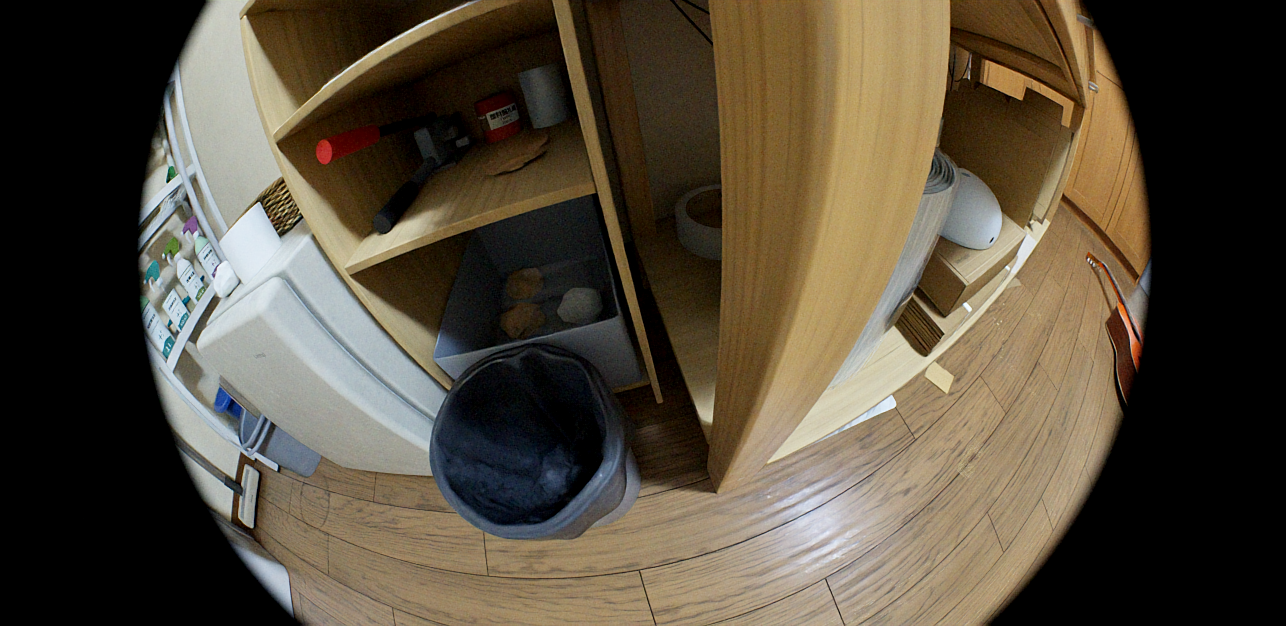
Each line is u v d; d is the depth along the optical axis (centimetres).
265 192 21.6
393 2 27.4
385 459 33.5
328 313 22.5
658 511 38.1
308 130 17.8
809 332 9.8
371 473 40.4
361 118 27.7
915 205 7.4
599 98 57.8
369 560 22.7
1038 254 51.6
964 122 58.3
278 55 10.5
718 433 25.3
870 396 32.1
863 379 34.4
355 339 26.1
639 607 24.8
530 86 41.8
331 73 20.1
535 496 35.9
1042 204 37.3
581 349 39.3
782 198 7.6
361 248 25.6
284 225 26.7
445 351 38.5
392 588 19.4
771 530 32.1
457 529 34.4
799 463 39.8
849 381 34.8
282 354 15.8
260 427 23.1
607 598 26.3
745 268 11.4
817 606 19.0
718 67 8.5
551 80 42.2
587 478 40.9
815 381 13.7
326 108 16.6
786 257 8.2
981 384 35.8
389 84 27.0
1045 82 26.7
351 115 25.4
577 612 24.0
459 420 29.4
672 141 67.2
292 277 17.9
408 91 40.3
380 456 32.6
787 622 18.3
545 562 31.3
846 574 21.8
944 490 24.9
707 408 36.9
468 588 24.9
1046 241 53.5
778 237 8.4
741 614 21.5
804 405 16.1
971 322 34.0
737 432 18.2
